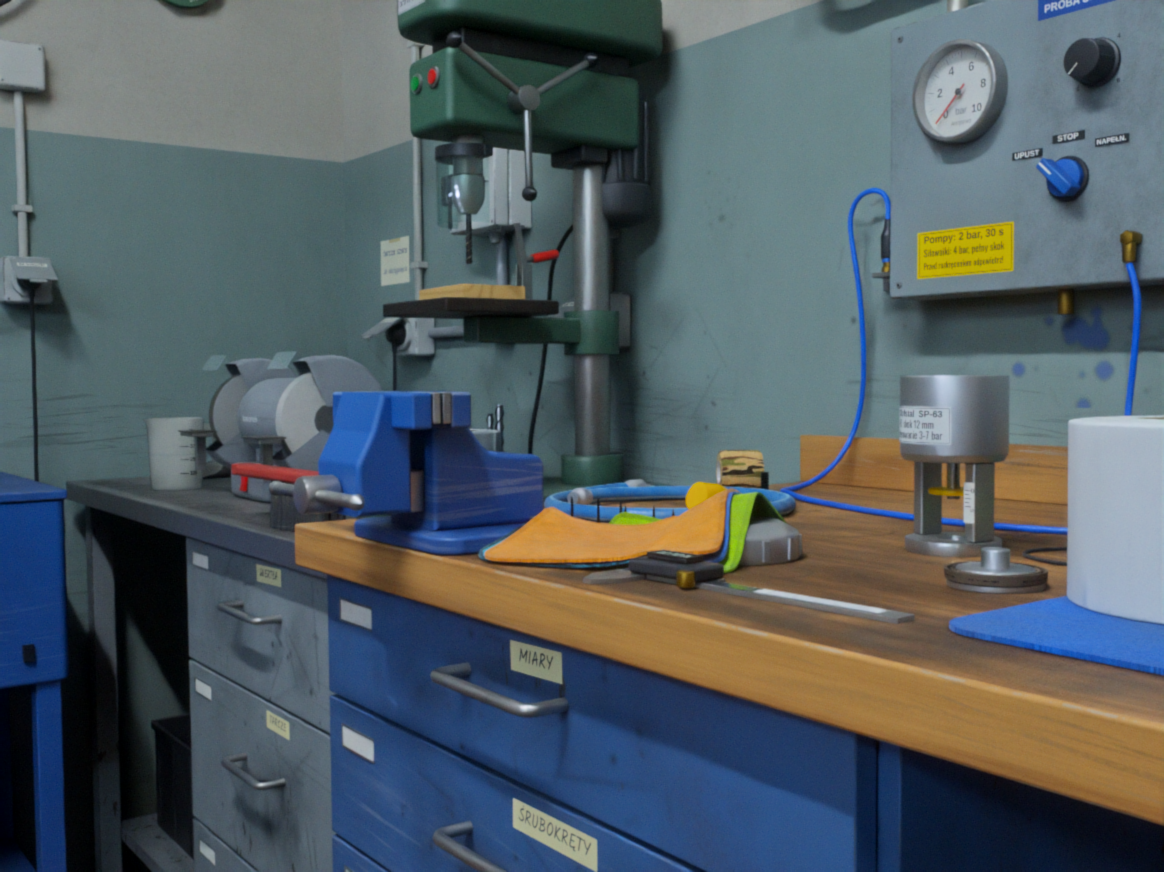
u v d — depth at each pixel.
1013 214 1.237
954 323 1.372
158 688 2.429
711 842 0.724
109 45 2.331
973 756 0.542
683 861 0.756
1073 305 1.221
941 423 0.901
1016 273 1.237
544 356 1.849
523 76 1.577
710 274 1.696
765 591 0.749
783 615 0.691
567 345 1.706
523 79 1.577
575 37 1.602
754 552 0.872
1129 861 0.767
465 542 0.933
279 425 1.747
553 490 1.618
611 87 1.661
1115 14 1.142
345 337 2.640
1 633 1.802
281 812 1.531
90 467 2.338
